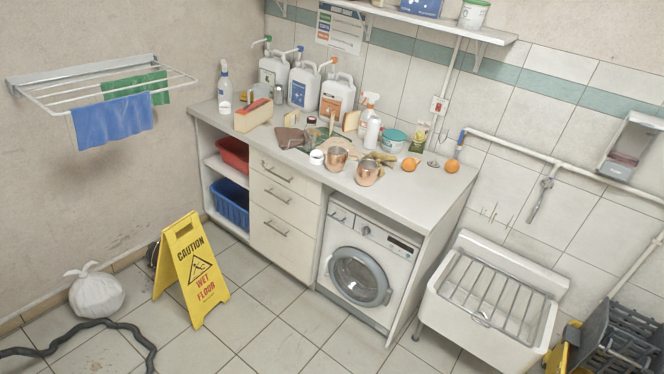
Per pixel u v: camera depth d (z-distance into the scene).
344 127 1.976
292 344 1.898
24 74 1.380
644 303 1.610
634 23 1.265
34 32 1.355
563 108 1.494
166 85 1.676
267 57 2.185
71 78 1.513
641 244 1.524
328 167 1.638
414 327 2.072
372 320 1.990
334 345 1.922
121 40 1.621
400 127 1.983
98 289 1.786
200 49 1.968
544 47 1.447
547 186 1.521
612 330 1.502
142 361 1.730
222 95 2.048
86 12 1.465
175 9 1.760
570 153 1.546
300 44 2.150
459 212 1.911
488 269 1.899
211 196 2.487
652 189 1.423
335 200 1.772
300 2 2.030
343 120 1.962
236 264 2.295
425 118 1.876
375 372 1.827
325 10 1.957
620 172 1.380
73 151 1.658
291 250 2.048
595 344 1.493
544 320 1.708
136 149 1.914
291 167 1.762
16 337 1.743
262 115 1.941
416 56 1.771
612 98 1.383
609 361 1.564
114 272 2.124
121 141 1.827
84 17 1.467
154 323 1.899
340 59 2.030
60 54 1.454
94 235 1.927
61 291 1.896
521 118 1.606
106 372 1.667
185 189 2.312
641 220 1.489
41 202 1.637
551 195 1.662
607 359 1.719
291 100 2.161
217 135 2.294
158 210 2.208
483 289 1.960
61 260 1.834
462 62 1.657
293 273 2.133
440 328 1.801
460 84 1.701
